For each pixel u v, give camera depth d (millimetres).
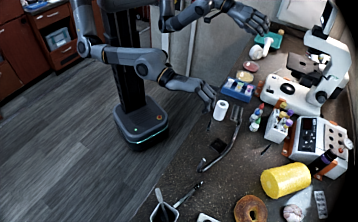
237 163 588
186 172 570
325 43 540
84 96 2111
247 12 609
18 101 2065
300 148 554
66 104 2022
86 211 1262
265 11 1300
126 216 1246
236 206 478
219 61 1826
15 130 1764
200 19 1653
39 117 1889
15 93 2107
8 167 1475
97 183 1412
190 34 1816
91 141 1685
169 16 940
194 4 668
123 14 1024
